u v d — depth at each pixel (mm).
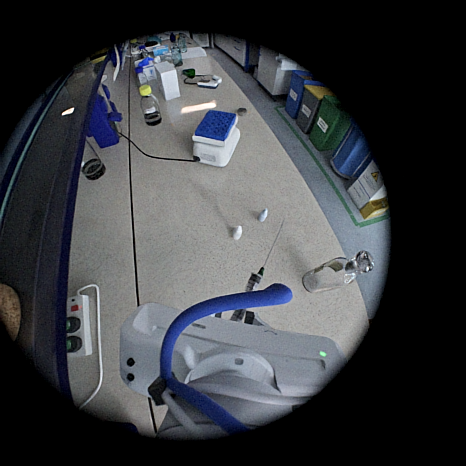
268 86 2211
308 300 480
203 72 1102
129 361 120
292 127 2042
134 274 574
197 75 1076
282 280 512
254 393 68
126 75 1240
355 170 1493
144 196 699
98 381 452
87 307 536
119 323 515
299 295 489
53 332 157
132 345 121
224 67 2931
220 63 3034
